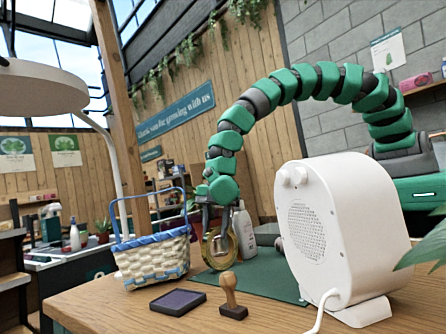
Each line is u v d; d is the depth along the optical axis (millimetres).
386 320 409
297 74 866
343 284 396
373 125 980
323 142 2967
